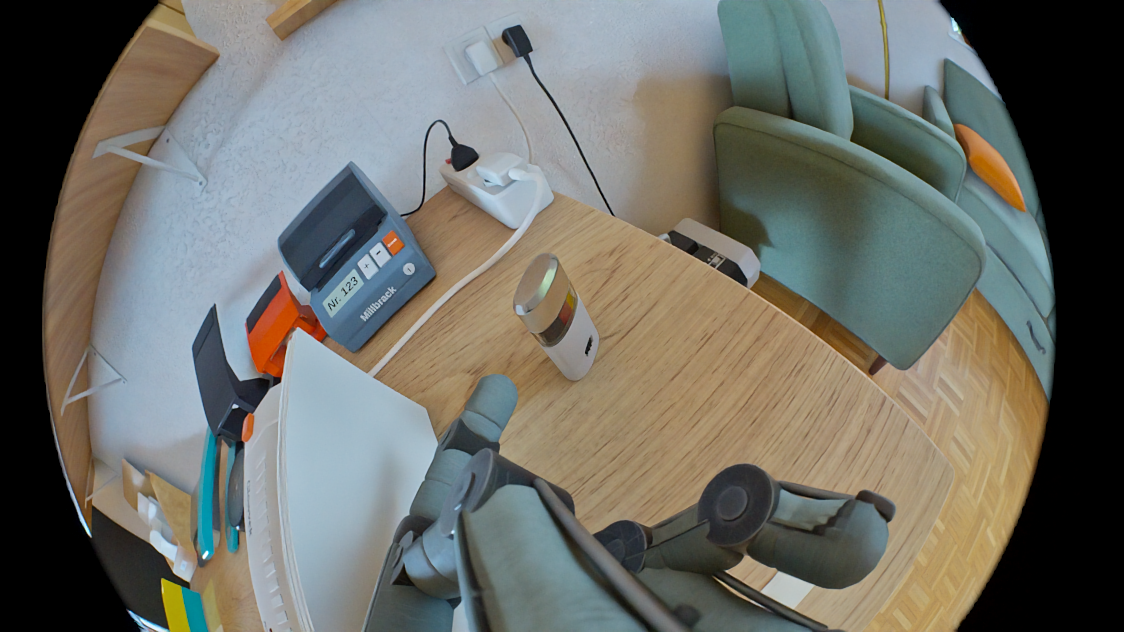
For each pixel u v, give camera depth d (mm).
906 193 258
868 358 623
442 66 351
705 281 183
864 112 443
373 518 97
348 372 152
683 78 573
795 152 438
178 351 287
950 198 292
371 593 67
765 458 117
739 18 354
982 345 303
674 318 178
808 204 490
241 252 320
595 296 211
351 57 269
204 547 156
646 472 139
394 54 301
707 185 848
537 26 371
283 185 319
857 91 429
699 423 141
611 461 149
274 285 328
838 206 419
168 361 273
